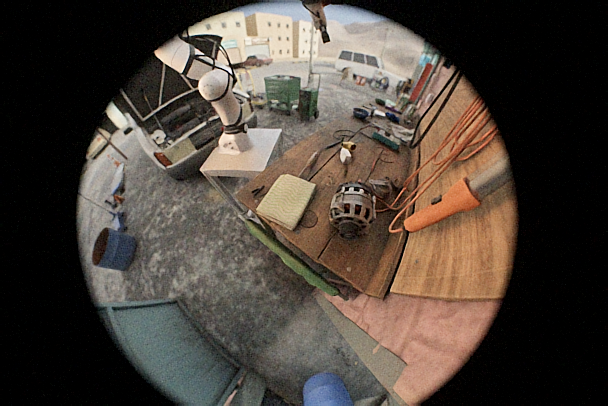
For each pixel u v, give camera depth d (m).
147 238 1.230
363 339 0.222
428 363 0.079
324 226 0.406
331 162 0.539
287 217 0.401
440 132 0.301
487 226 0.081
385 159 0.570
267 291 1.065
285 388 0.675
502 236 0.057
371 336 0.212
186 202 1.474
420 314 0.152
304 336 0.900
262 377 0.718
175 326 0.679
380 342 0.179
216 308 0.973
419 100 1.301
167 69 0.617
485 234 0.081
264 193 0.460
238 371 0.673
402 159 0.584
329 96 3.343
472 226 0.106
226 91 0.323
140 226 1.300
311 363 0.790
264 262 1.179
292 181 0.464
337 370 0.751
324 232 0.397
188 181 1.643
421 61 1.387
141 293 0.924
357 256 0.364
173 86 0.884
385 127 0.751
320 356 0.818
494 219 0.073
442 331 0.097
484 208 0.092
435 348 0.089
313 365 0.781
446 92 0.305
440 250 0.151
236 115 0.449
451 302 0.112
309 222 0.411
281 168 0.517
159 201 1.490
